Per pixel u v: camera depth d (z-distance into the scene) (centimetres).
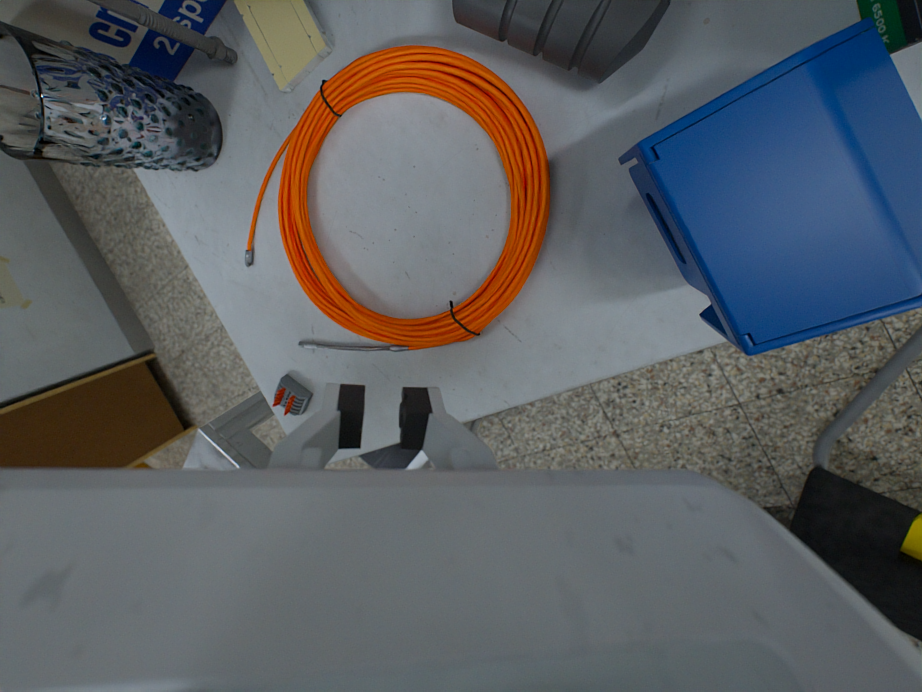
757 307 13.9
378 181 29.2
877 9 16.8
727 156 13.2
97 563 6.3
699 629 6.7
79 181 163.9
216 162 35.0
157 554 6.6
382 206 29.6
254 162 33.3
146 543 6.7
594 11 18.6
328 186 31.1
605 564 7.5
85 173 161.0
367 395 35.0
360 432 12.5
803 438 85.9
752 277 13.8
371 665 5.6
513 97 22.6
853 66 12.7
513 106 22.8
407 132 27.4
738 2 19.2
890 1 16.2
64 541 6.5
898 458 80.3
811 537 79.4
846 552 75.8
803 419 85.0
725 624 6.8
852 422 75.9
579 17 18.9
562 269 25.7
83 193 164.9
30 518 6.8
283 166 31.0
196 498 7.6
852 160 12.0
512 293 25.9
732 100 12.8
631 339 25.1
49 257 153.8
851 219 12.4
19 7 23.4
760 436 89.0
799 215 12.8
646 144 14.0
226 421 54.4
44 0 23.8
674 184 14.0
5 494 7.1
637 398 97.5
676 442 96.5
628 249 23.9
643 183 20.6
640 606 6.9
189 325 159.5
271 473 8.5
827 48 12.3
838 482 77.3
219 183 35.5
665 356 24.6
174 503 7.4
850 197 12.3
